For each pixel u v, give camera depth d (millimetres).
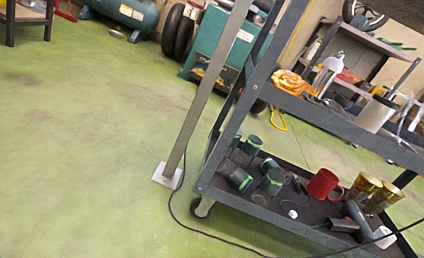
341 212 927
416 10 575
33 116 873
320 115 556
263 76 529
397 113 2404
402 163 584
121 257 593
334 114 604
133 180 818
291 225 714
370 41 1886
